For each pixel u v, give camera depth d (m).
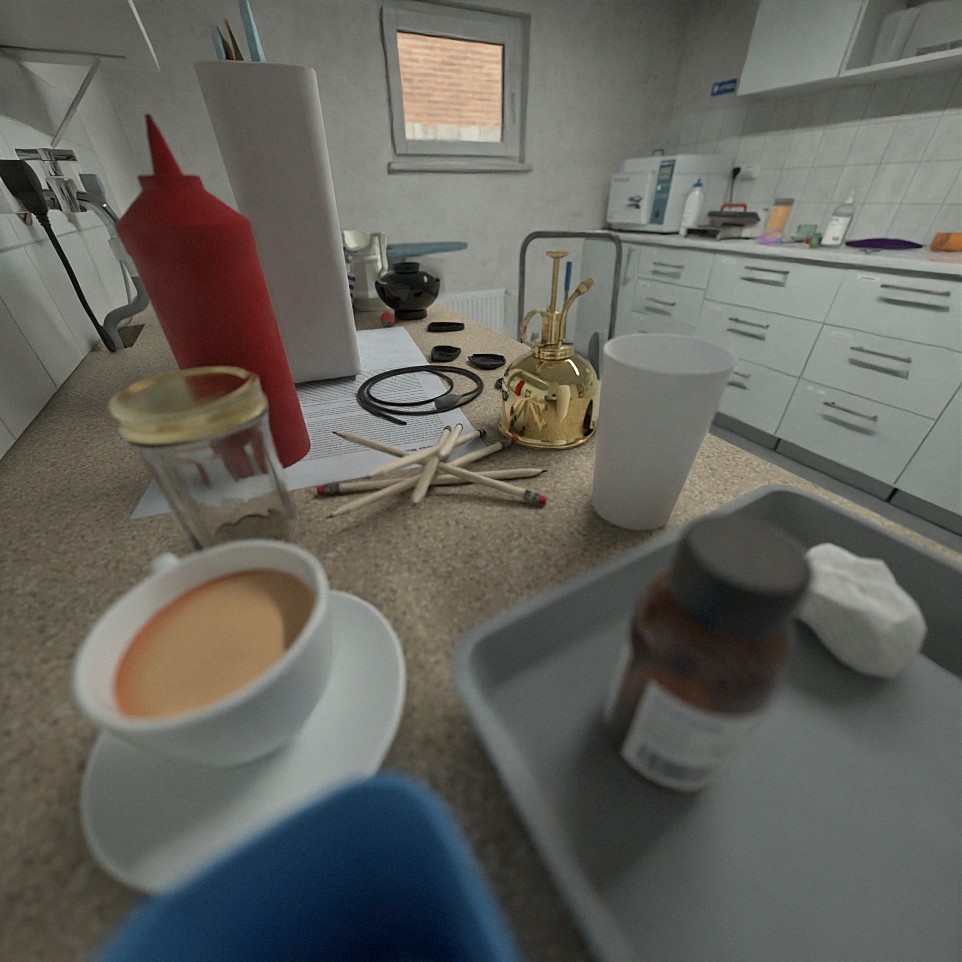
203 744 0.129
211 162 1.832
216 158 1.833
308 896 0.095
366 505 0.300
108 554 0.284
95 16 0.586
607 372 0.253
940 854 0.150
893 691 0.198
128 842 0.146
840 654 0.202
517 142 2.412
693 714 0.129
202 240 0.266
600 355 1.373
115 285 0.897
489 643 0.191
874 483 1.821
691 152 2.636
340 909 0.105
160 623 0.165
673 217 2.410
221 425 0.220
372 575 0.265
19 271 0.524
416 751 0.181
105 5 0.553
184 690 0.143
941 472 1.576
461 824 0.160
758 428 2.145
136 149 1.713
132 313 0.679
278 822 0.080
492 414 0.455
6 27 0.617
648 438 0.250
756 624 0.111
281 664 0.136
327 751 0.174
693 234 2.293
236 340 0.302
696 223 2.378
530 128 2.348
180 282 0.273
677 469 0.264
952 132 1.702
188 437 0.213
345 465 0.373
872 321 1.633
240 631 0.162
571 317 3.119
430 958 0.128
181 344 0.297
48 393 0.504
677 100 2.632
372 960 0.128
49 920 0.140
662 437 0.247
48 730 0.190
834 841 0.153
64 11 0.569
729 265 2.052
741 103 2.332
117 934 0.068
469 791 0.169
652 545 0.234
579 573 0.264
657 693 0.135
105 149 1.232
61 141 0.834
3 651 0.224
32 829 0.161
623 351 0.284
